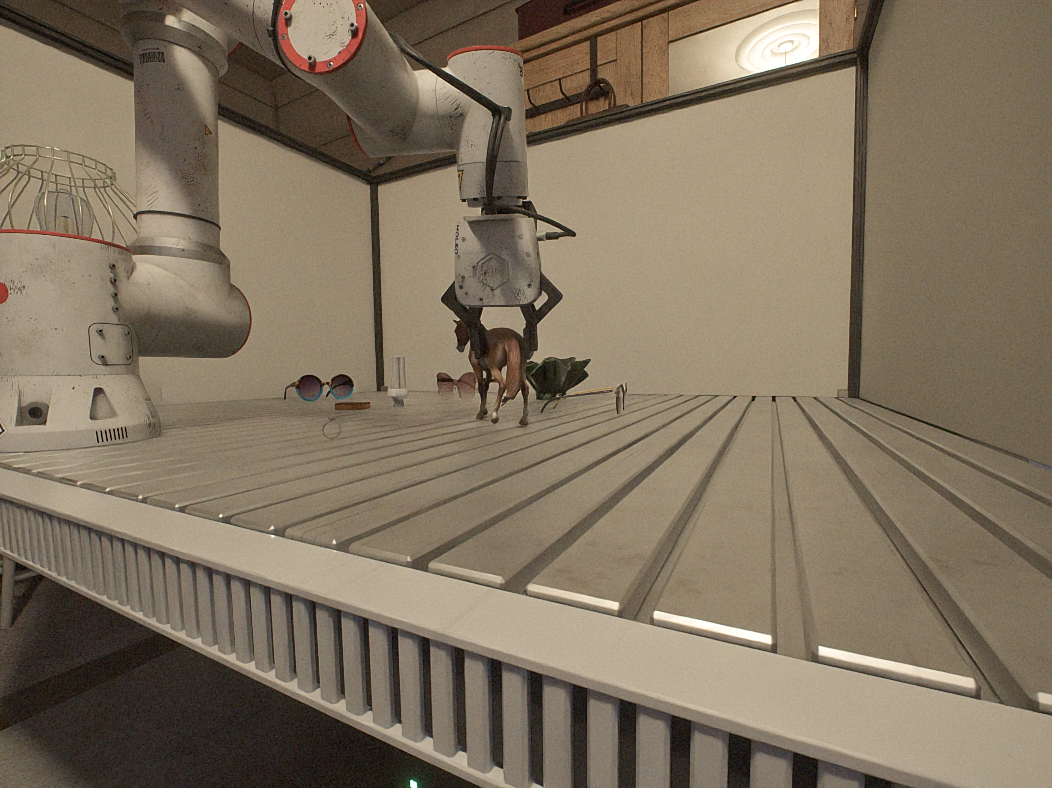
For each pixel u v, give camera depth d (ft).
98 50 3.089
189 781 2.423
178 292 1.877
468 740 0.441
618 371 4.210
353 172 5.033
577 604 0.488
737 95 3.624
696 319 3.877
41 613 5.609
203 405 3.464
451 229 4.929
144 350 1.832
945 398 1.687
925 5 1.960
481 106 1.548
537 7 5.238
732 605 0.463
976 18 1.455
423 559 0.617
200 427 2.051
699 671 0.378
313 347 4.714
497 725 0.437
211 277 2.017
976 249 1.448
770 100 3.525
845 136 3.327
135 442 1.621
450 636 0.438
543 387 3.519
